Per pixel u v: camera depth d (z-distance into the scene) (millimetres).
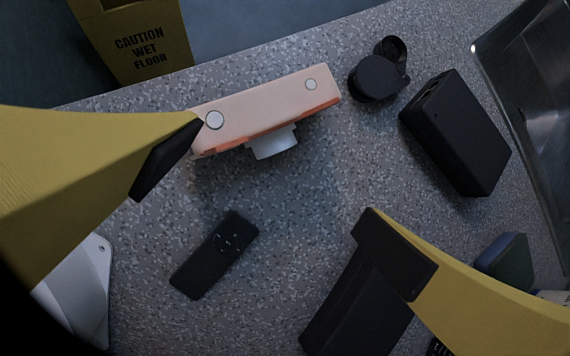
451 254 184
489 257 176
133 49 633
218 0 1172
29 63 266
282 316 113
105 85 668
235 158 175
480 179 199
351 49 261
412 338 119
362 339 93
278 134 154
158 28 644
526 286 147
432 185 219
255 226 150
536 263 195
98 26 510
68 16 504
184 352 59
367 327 101
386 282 128
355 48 264
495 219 218
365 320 105
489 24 371
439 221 201
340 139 214
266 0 1272
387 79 236
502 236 202
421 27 312
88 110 139
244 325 98
